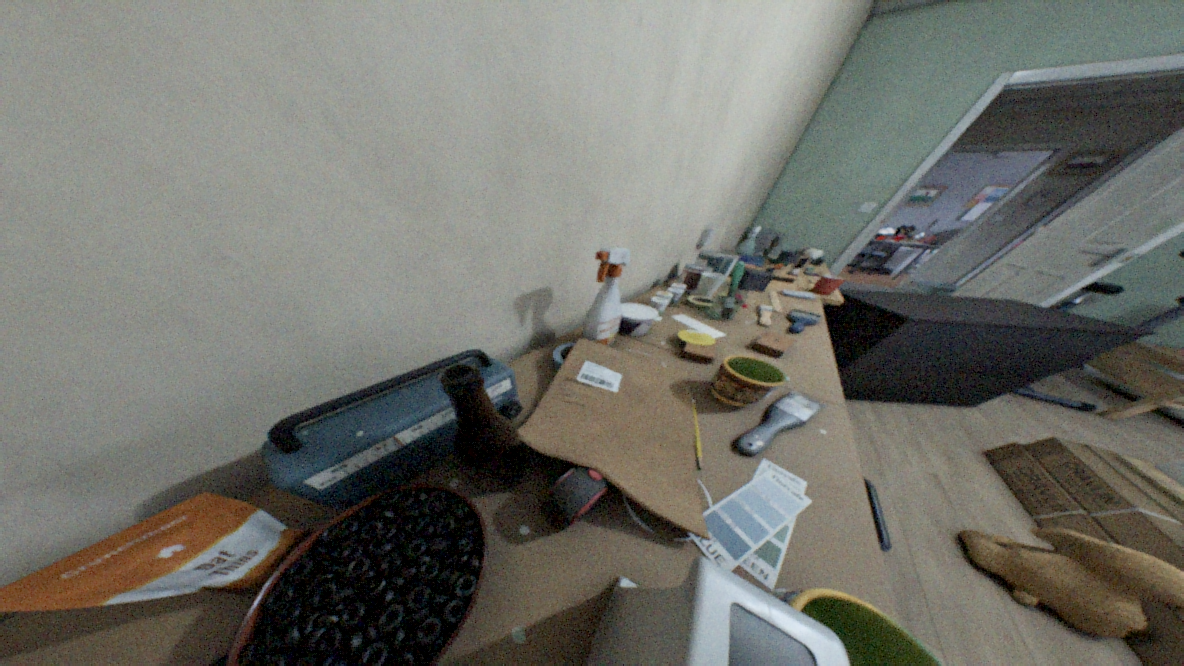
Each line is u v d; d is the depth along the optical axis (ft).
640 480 0.934
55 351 0.520
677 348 1.933
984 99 5.064
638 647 0.382
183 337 0.636
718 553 0.794
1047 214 9.307
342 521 0.709
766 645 0.281
